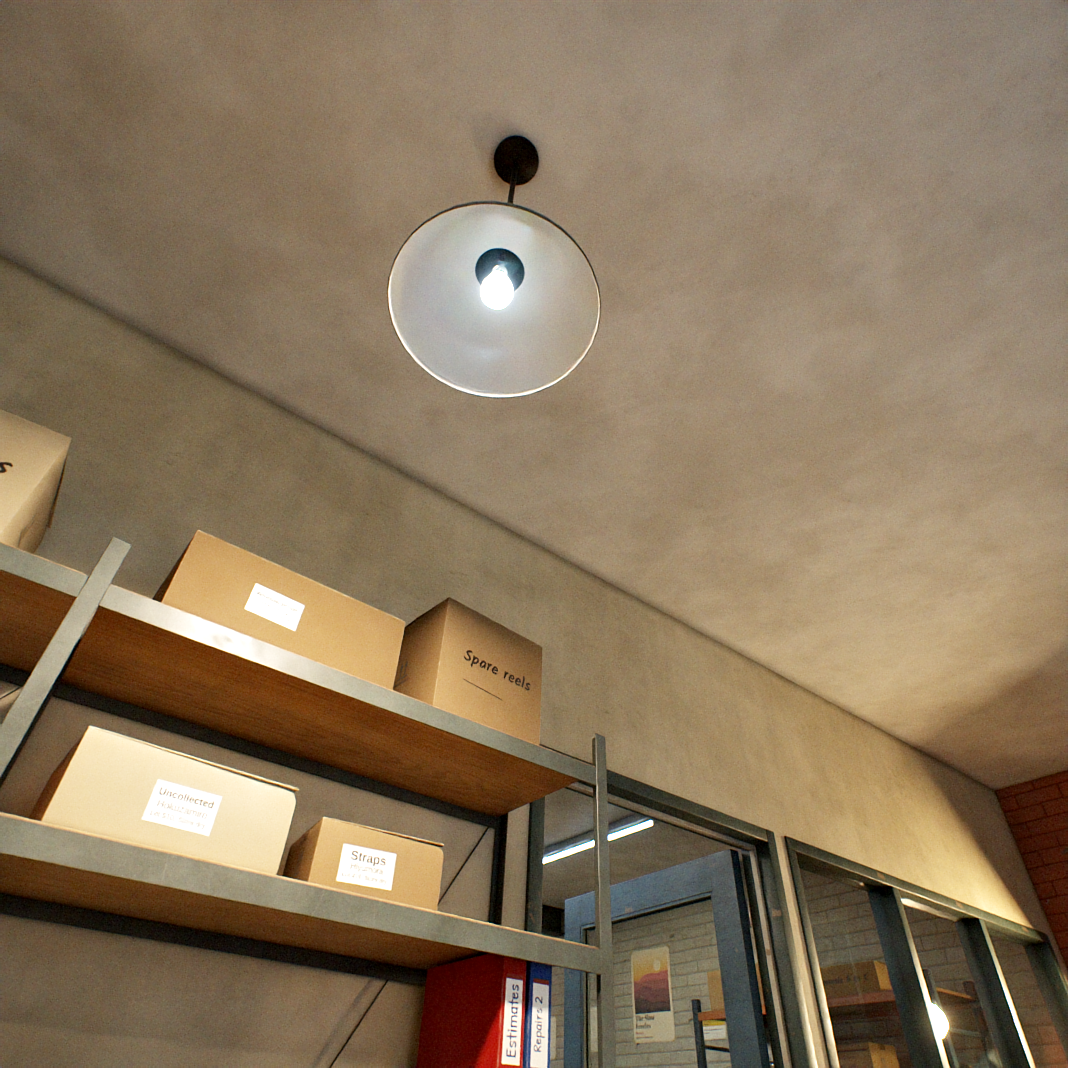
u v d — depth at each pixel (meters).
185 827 1.028
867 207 1.567
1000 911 3.233
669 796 2.216
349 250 1.692
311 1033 1.288
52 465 1.172
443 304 1.188
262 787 1.133
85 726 1.319
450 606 1.577
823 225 1.601
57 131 1.513
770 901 2.305
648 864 5.208
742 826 2.365
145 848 0.945
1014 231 1.593
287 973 1.315
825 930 4.364
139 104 1.467
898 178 1.518
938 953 3.818
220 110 1.470
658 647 2.624
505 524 2.417
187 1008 1.194
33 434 1.177
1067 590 2.568
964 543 2.397
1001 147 1.463
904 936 2.644
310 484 1.978
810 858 2.541
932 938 3.874
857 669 3.036
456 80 1.411
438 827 1.669
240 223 1.652
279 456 1.960
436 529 2.204
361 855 1.203
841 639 2.866
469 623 1.593
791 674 3.088
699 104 1.426
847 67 1.367
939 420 2.006
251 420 1.965
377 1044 1.346
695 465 2.175
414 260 1.086
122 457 1.657
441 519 2.243
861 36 1.328
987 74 1.366
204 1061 1.171
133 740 1.043
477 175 1.549
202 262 1.730
